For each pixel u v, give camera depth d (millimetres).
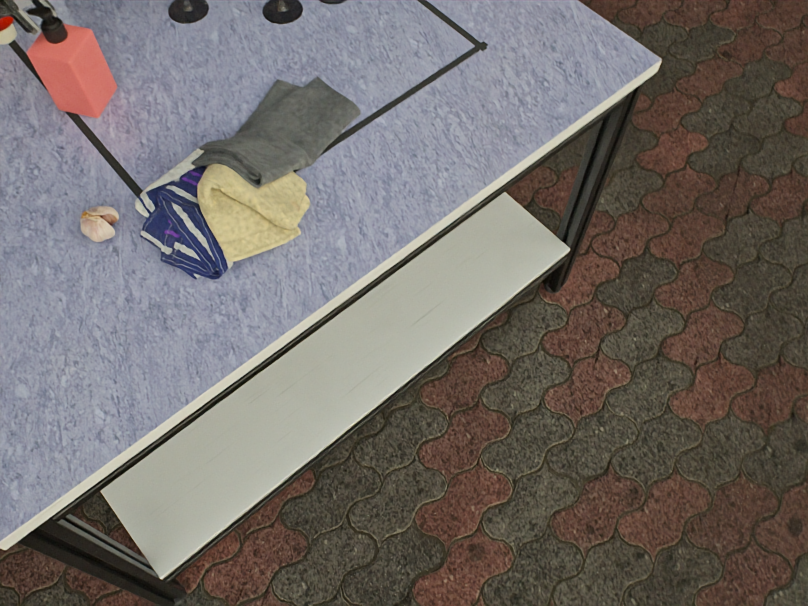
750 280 2055
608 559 1701
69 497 968
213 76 1305
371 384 1644
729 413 1871
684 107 2357
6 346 1055
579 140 2291
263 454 1568
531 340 1965
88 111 1244
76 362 1044
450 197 1183
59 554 1084
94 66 1209
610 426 1853
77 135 1240
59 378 1032
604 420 1860
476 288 1762
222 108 1270
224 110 1268
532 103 1278
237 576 1679
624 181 2216
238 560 1696
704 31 2520
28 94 1283
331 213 1167
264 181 1097
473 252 1810
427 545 1716
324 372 1657
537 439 1836
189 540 1483
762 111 2350
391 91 1290
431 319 1722
